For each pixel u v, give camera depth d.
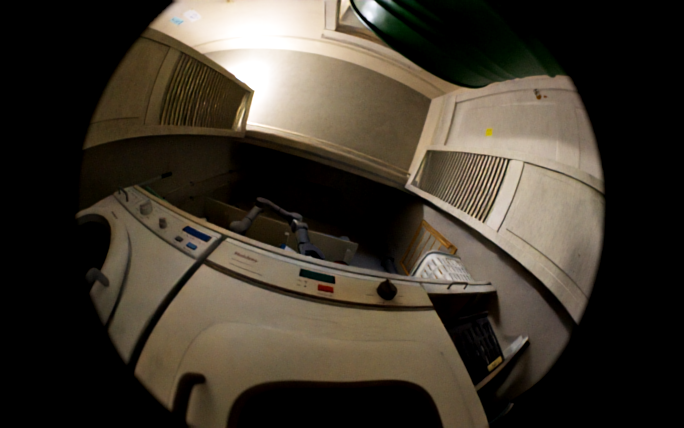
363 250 2.016
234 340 0.138
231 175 1.661
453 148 1.020
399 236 1.833
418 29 0.169
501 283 0.536
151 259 0.174
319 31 1.056
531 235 0.342
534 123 0.423
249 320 0.206
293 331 0.221
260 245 0.420
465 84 0.292
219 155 1.283
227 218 1.288
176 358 0.069
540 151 0.419
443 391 0.103
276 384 0.103
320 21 0.874
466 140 1.181
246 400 0.066
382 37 0.254
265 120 1.868
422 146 1.969
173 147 0.655
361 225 2.460
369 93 1.832
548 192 0.277
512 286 0.456
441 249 1.133
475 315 0.366
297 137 1.987
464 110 1.196
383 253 1.878
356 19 1.333
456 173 0.942
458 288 0.508
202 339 0.112
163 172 0.628
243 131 1.267
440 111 1.610
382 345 0.204
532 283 0.336
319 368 0.145
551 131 0.286
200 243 0.300
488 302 0.566
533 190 0.365
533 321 0.223
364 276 0.431
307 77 1.706
